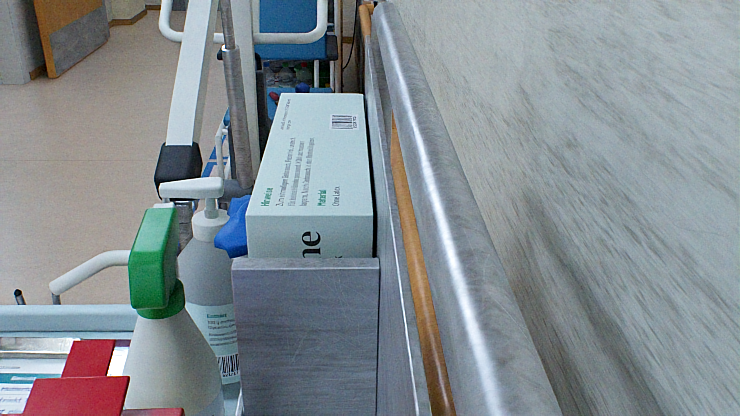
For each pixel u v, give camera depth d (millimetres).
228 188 1804
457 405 131
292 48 3026
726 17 309
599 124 459
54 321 694
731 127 306
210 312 571
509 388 123
